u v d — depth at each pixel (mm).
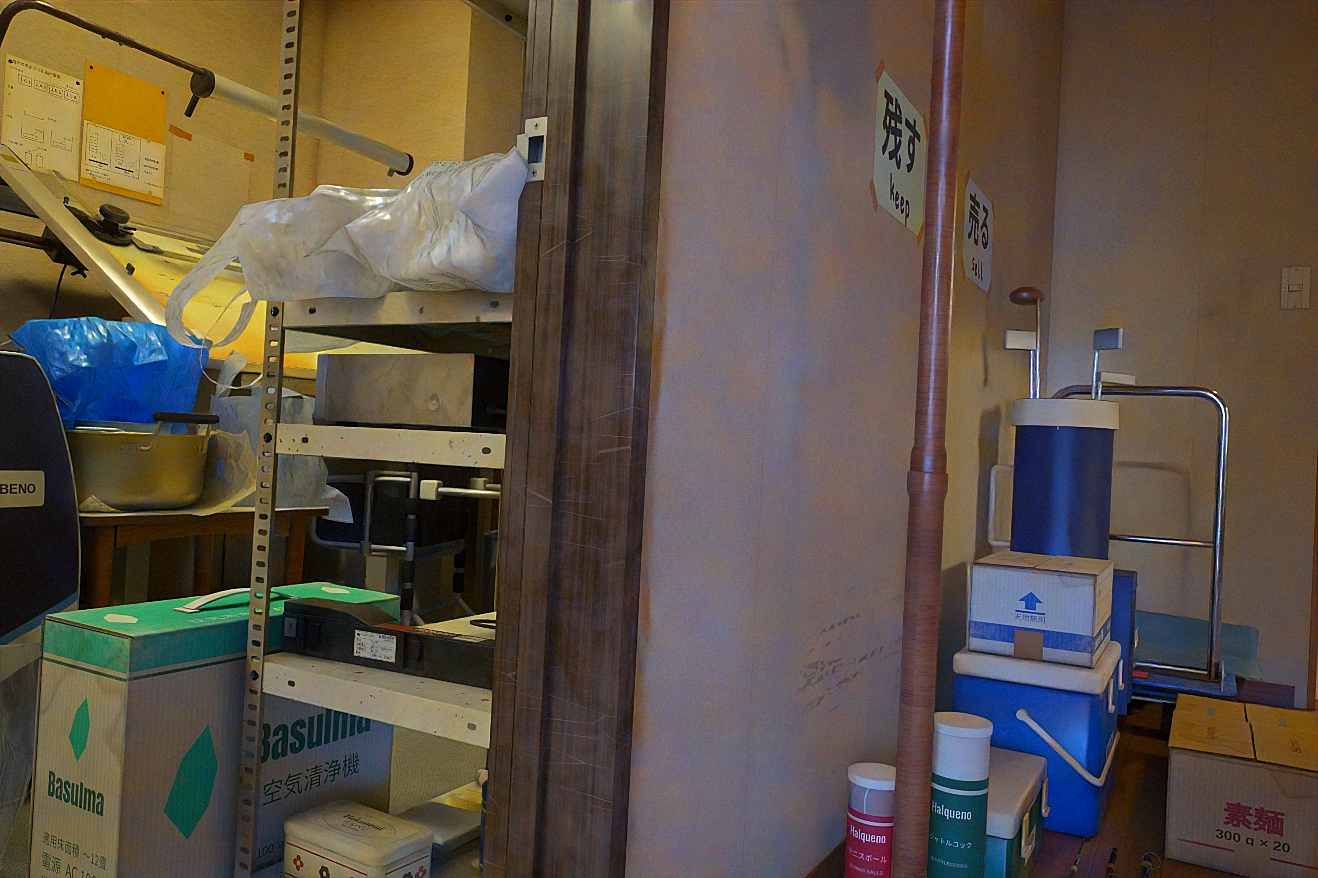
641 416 927
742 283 1141
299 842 1273
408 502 2739
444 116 3403
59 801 1219
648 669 982
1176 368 3055
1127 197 3142
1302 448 2886
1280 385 2918
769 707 1262
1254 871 1623
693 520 1056
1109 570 2020
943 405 1090
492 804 977
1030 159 2805
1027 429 2294
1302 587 2873
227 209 3383
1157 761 2264
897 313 1699
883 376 1641
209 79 2454
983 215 2277
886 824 1369
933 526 1083
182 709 1218
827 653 1449
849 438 1500
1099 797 1781
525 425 974
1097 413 2219
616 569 916
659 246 969
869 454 1590
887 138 1607
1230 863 1640
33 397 1701
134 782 1167
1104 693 1817
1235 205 2993
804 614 1360
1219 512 2347
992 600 1887
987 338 2375
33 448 1697
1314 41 2908
